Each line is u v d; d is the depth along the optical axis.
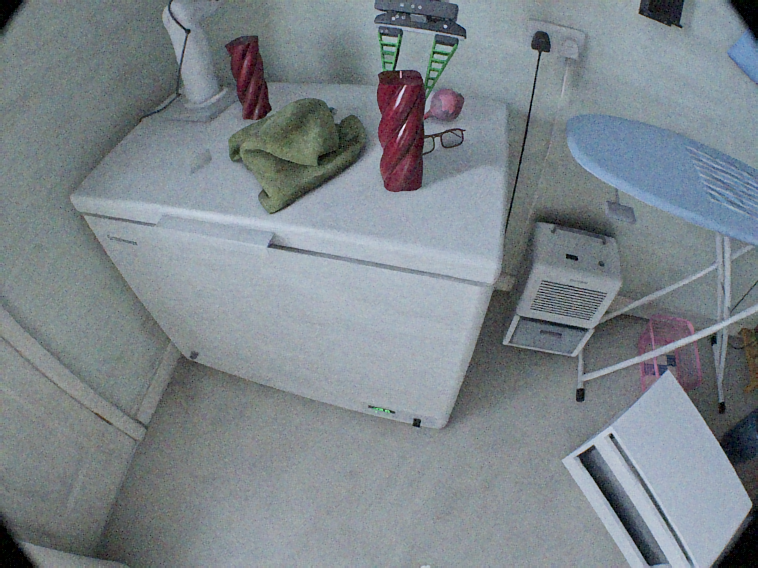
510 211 1.261
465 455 1.198
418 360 0.888
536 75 0.882
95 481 0.975
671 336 1.394
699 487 0.696
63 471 0.835
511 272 1.521
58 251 0.814
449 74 0.989
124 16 0.787
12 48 0.476
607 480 0.987
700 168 0.701
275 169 0.701
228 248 0.681
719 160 0.737
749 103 0.659
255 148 0.707
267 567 0.974
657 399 0.885
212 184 0.737
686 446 0.781
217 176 0.752
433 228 0.634
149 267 0.920
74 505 0.854
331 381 1.128
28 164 0.653
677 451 0.779
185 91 0.934
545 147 1.073
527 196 1.230
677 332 1.327
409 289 0.696
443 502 1.105
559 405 1.275
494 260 0.592
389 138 0.615
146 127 0.938
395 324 0.796
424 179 0.711
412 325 0.782
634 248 1.234
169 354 1.372
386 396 1.107
